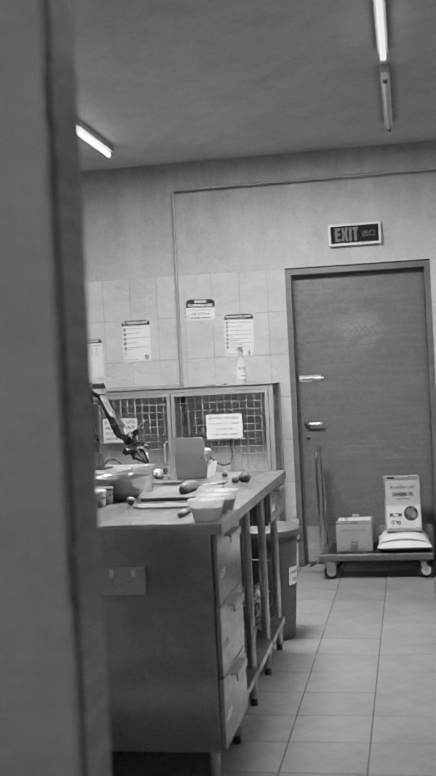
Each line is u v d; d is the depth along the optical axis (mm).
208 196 7389
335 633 5384
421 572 6705
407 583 6558
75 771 1585
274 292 7313
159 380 7474
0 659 1587
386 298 7259
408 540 6727
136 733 3429
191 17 4456
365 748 3716
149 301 7476
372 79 5536
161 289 7458
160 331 7466
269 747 3775
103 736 1725
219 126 6398
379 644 5127
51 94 1615
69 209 1678
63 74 1680
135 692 3427
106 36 4645
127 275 7506
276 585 5100
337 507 7348
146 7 4311
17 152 1576
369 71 5386
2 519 1584
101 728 1717
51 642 1584
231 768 3589
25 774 1588
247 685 4005
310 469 7377
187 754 3745
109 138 6568
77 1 4205
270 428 6898
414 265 7138
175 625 3399
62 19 1689
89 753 1649
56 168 1626
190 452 4933
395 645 5091
